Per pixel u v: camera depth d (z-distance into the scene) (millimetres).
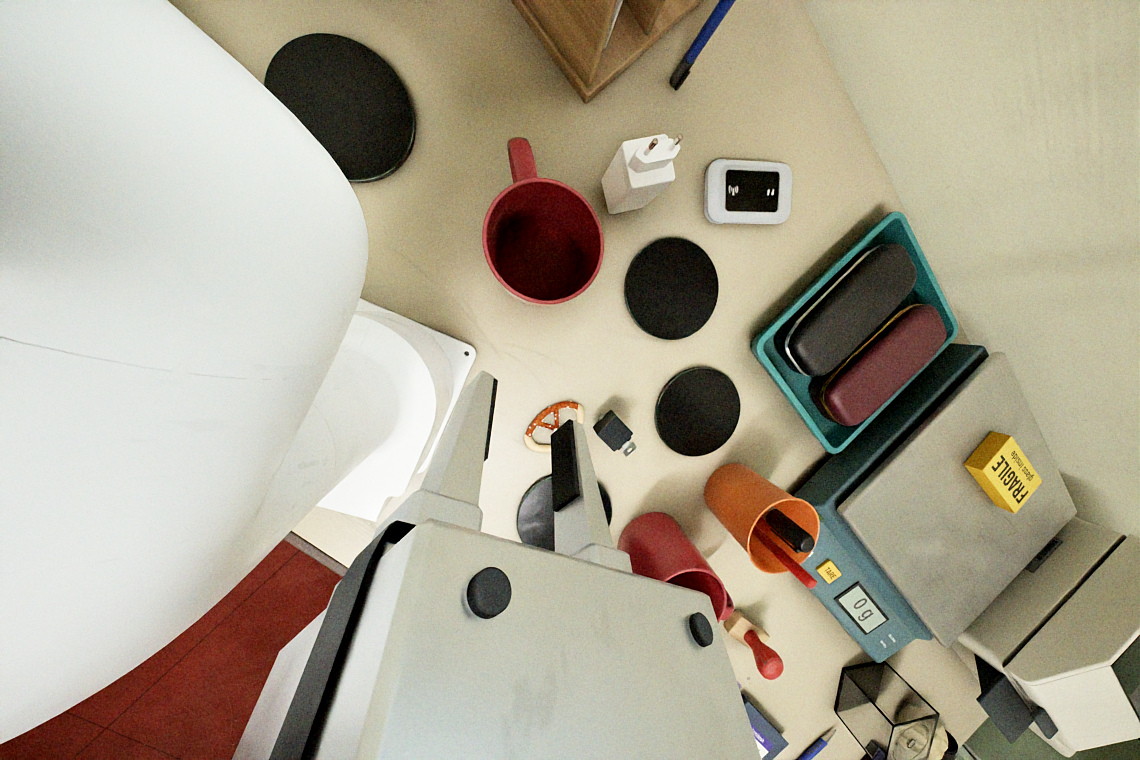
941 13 301
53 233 54
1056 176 319
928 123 362
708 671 72
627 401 383
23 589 68
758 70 353
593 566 67
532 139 319
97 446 67
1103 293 352
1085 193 312
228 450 85
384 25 281
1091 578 446
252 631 1113
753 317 399
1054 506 469
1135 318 347
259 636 1120
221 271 68
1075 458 507
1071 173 310
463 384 340
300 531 333
